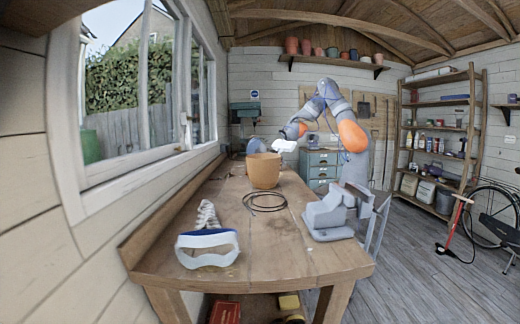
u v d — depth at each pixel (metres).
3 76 0.086
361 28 1.371
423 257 1.202
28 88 0.126
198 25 0.879
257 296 0.894
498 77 0.905
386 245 1.497
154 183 0.511
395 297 0.906
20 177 0.123
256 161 0.840
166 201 0.571
